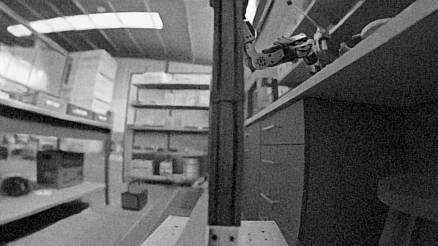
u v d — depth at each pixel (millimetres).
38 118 823
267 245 320
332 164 547
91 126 1431
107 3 5223
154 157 3201
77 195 1169
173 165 3192
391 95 457
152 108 3202
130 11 5751
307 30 1290
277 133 808
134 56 9042
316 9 1027
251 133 1323
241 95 318
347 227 515
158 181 3096
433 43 164
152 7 5534
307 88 498
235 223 290
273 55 583
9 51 2583
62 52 4486
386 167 550
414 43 185
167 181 3132
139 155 3196
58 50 4286
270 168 873
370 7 569
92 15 5873
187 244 292
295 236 530
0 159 2463
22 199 782
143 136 3246
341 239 508
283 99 685
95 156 6438
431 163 418
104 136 1661
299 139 593
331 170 544
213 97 322
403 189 190
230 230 283
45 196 960
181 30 6898
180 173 3177
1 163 2207
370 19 645
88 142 6581
